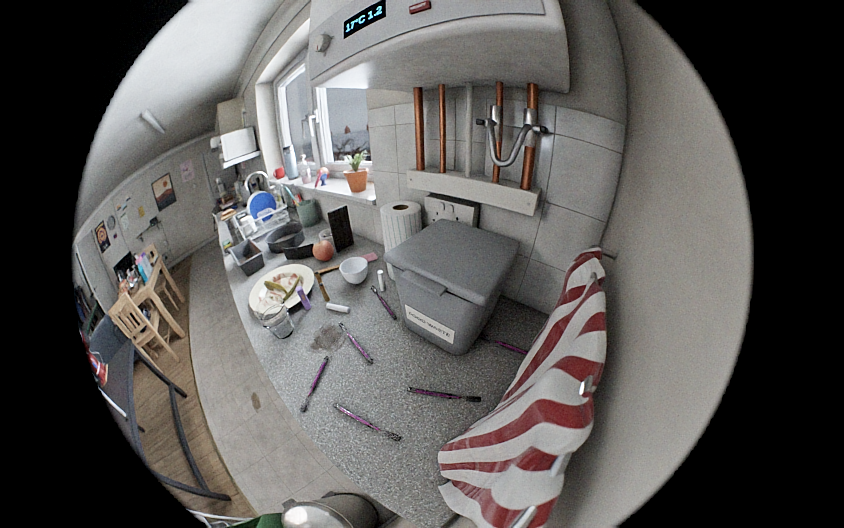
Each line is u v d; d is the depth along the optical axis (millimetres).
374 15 130
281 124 1333
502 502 53
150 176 1451
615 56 114
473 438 176
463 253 378
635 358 93
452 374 393
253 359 1238
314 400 337
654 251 113
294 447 749
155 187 1643
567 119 269
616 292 191
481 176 438
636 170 170
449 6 93
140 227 1515
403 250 394
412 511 155
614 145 228
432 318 398
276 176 1432
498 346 440
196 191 2539
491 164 426
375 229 820
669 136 65
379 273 580
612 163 248
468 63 204
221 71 700
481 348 441
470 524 100
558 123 286
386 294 607
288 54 743
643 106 105
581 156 288
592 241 346
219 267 2332
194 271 2256
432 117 450
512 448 120
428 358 430
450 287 313
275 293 602
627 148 202
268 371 378
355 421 308
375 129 576
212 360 1127
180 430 364
